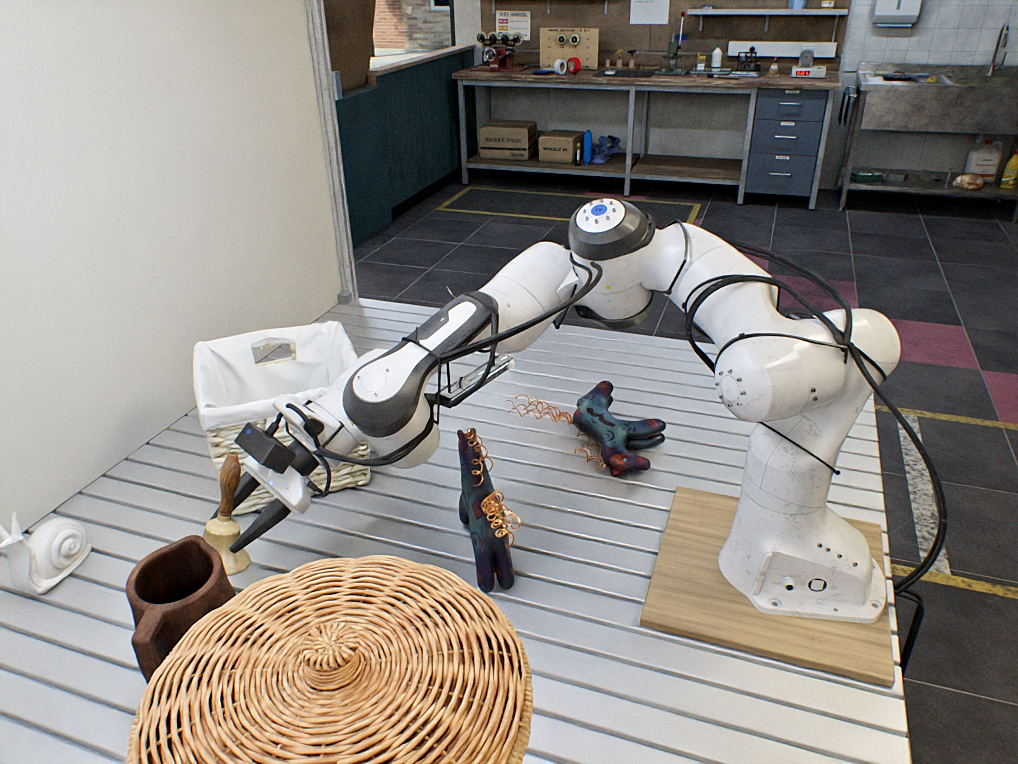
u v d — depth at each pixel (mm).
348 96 4926
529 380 1659
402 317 1962
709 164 6260
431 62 5989
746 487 1042
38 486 1260
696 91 5691
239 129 1585
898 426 3168
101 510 1291
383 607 629
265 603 637
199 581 974
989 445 3037
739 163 6270
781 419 924
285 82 1702
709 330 1023
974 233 5278
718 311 997
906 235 5268
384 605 631
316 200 1881
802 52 5578
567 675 978
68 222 1239
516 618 1064
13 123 1127
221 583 904
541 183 6645
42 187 1186
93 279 1301
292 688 562
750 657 999
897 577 2410
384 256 5092
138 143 1347
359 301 2058
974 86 5139
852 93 5941
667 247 1079
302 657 556
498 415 1535
